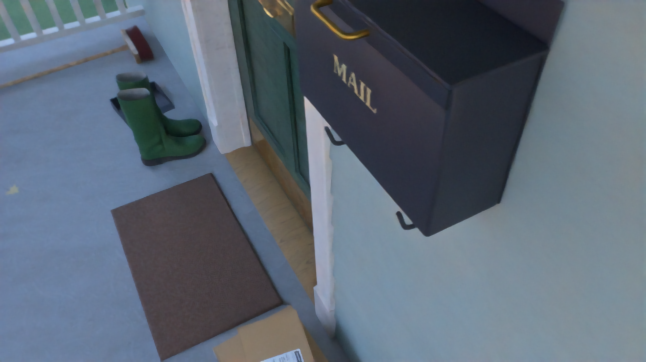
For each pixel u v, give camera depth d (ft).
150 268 6.434
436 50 1.623
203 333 5.811
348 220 4.002
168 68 9.465
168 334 5.816
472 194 2.001
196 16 6.262
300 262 6.431
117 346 5.766
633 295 1.732
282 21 4.823
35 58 9.836
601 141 1.589
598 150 1.647
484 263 2.463
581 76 1.583
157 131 7.383
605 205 1.685
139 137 7.307
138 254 6.587
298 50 2.543
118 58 9.745
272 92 6.144
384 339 4.244
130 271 6.446
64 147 8.072
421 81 1.618
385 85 1.893
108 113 8.619
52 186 7.500
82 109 8.715
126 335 5.854
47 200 7.315
